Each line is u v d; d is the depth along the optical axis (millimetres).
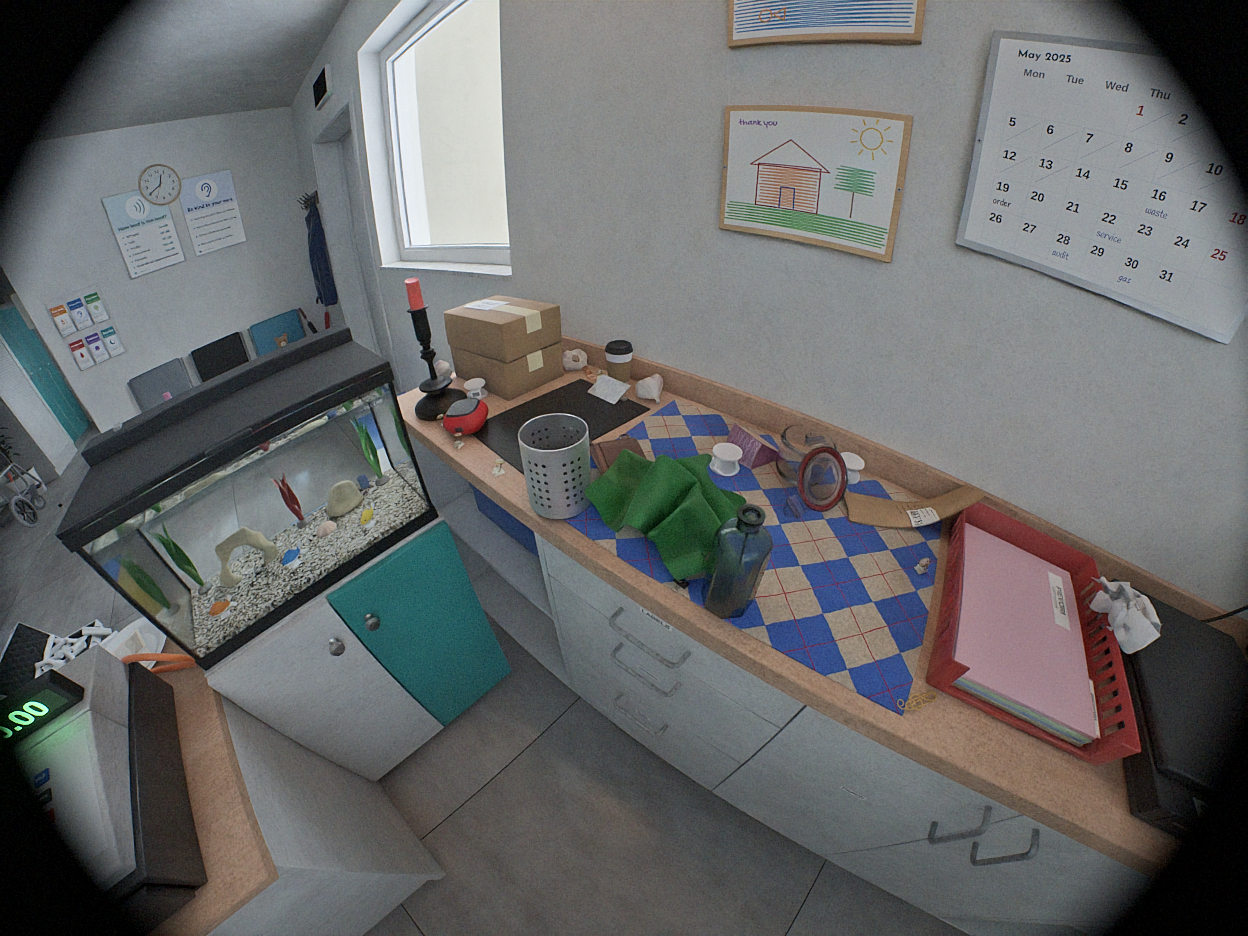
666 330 900
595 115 711
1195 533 302
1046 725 278
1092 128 233
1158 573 359
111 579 305
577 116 736
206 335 2159
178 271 1798
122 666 328
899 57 346
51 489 1816
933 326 531
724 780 773
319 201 2072
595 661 846
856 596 485
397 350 2087
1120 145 220
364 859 473
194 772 326
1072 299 355
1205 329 228
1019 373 458
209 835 269
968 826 329
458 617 927
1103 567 424
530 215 983
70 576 1195
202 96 1223
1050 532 487
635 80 614
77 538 259
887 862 507
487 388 962
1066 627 357
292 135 2004
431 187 1750
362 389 578
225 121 1577
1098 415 383
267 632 536
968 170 377
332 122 1514
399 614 770
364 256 2405
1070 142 259
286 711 577
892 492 661
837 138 468
